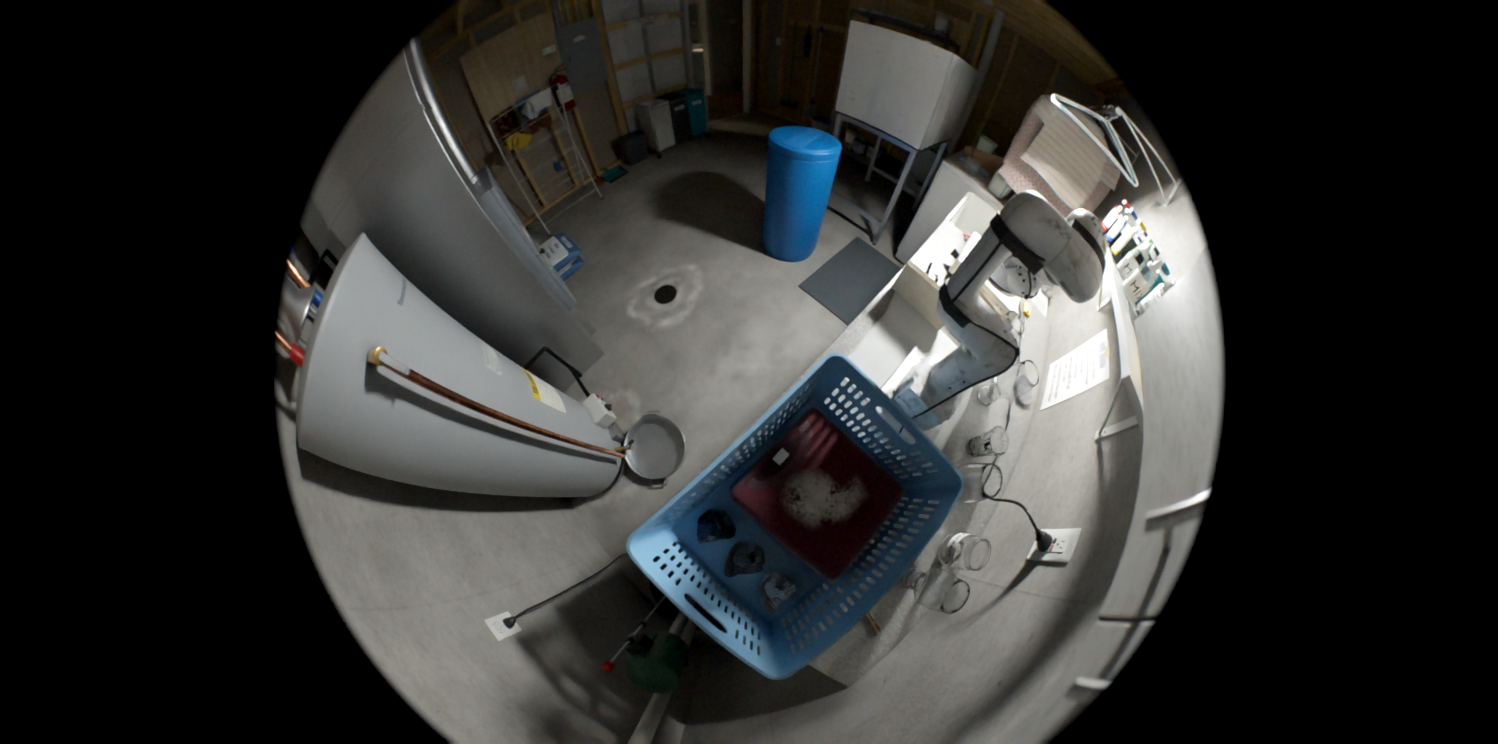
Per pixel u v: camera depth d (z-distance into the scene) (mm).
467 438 445
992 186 983
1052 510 312
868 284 1820
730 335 1677
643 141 2246
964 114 1328
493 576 486
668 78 1916
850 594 355
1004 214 230
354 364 129
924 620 404
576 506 1307
